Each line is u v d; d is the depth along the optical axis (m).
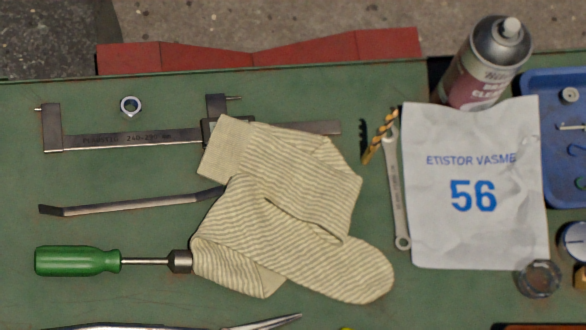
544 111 1.487
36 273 1.398
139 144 1.467
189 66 2.237
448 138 1.470
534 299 1.410
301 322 1.399
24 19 2.368
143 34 2.359
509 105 1.445
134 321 1.397
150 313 1.401
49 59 2.339
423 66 1.510
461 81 1.397
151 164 1.462
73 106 1.487
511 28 1.316
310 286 1.407
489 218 1.442
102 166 1.461
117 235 1.432
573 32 2.369
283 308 1.404
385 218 1.442
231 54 2.280
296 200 1.435
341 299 1.404
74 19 2.369
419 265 1.418
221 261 1.401
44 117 1.475
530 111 1.446
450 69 1.417
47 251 1.393
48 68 2.333
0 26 2.362
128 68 2.214
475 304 1.408
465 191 1.453
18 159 1.463
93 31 2.360
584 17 2.381
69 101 1.489
